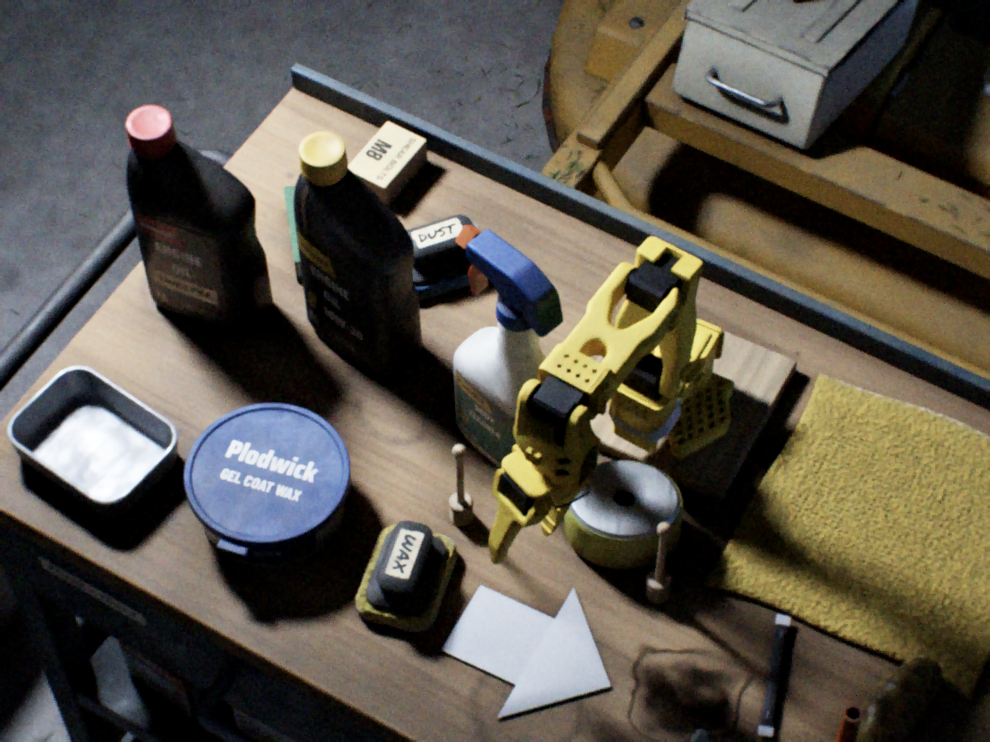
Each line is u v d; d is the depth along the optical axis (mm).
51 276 3171
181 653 1987
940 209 2724
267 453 1924
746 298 2075
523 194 2149
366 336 1980
